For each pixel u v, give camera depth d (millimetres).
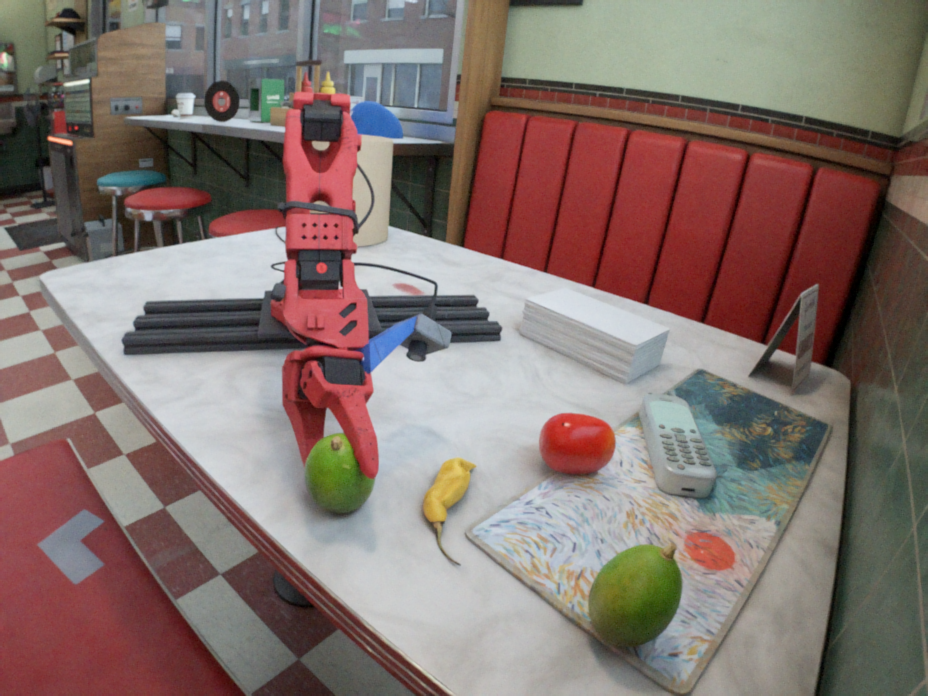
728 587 316
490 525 357
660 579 250
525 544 343
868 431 442
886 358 476
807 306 583
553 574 321
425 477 403
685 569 330
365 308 387
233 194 2624
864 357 625
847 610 278
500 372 576
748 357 687
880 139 946
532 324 659
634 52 1235
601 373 598
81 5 3616
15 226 3665
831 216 970
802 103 1031
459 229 1570
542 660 266
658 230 1212
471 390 533
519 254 1459
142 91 2759
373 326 590
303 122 414
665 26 1166
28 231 3545
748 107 1106
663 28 1170
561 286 884
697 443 432
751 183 1059
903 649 179
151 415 432
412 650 265
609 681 256
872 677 194
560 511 376
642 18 1193
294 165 399
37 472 714
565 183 1338
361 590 299
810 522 383
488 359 602
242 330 561
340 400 340
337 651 994
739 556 342
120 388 480
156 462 1444
